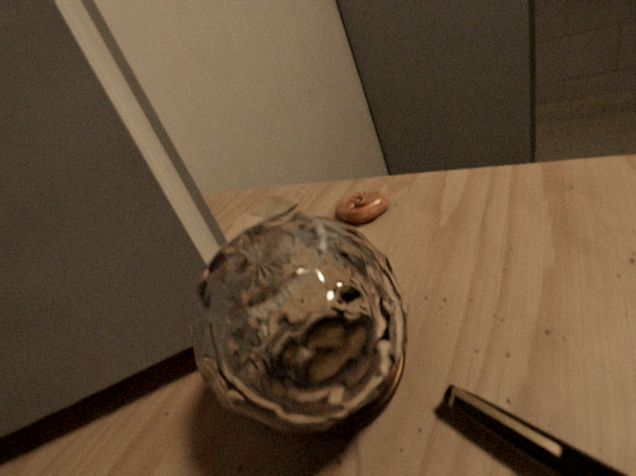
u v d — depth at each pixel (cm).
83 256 18.3
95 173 17.6
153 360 19.9
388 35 85.7
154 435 18.8
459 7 74.6
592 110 154.3
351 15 86.4
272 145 68.0
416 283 20.3
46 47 16.2
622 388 12.1
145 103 22.9
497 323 16.2
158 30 47.1
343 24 89.6
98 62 19.5
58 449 20.8
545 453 10.6
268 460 15.2
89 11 21.5
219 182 57.2
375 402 14.5
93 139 17.2
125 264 18.6
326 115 84.0
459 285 18.9
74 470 19.0
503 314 16.4
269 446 15.7
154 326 19.5
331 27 84.7
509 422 11.5
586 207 19.7
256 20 63.0
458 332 16.7
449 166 104.5
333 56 85.9
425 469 12.6
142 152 19.7
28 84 16.4
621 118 144.2
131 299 19.0
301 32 74.5
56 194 17.5
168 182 21.5
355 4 84.0
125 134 17.4
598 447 11.1
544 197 21.8
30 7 15.7
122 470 17.8
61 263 18.2
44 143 17.0
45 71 16.4
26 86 16.4
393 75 92.5
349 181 35.0
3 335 18.5
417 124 99.6
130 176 17.8
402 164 112.3
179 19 49.8
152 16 46.3
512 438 11.3
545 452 10.6
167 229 18.6
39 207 17.5
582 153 135.8
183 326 19.7
